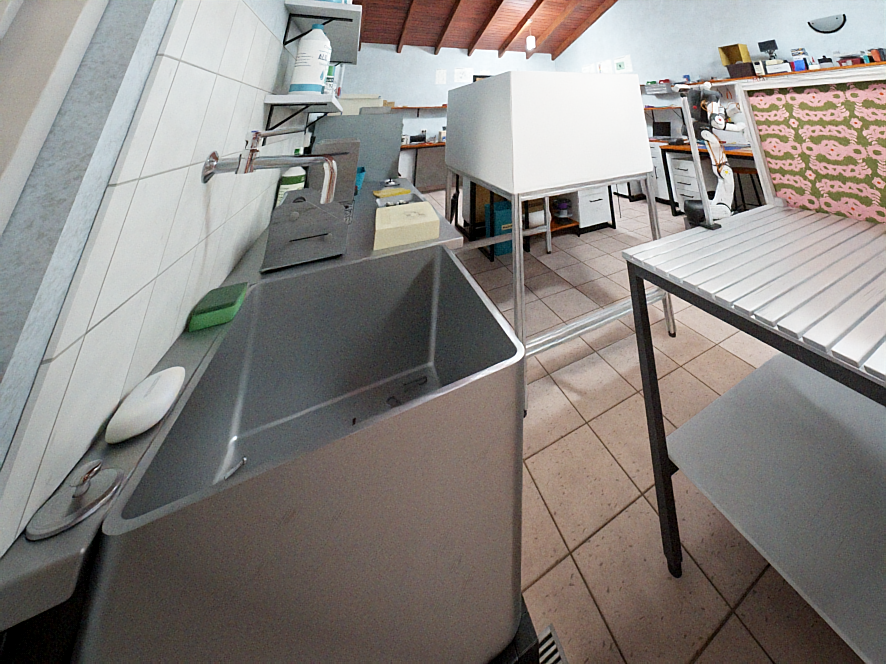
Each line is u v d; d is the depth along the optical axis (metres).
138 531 0.297
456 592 0.381
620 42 5.857
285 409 0.695
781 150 1.607
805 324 0.719
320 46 1.017
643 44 5.371
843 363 0.627
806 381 1.169
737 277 0.928
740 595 0.820
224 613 0.306
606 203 3.461
